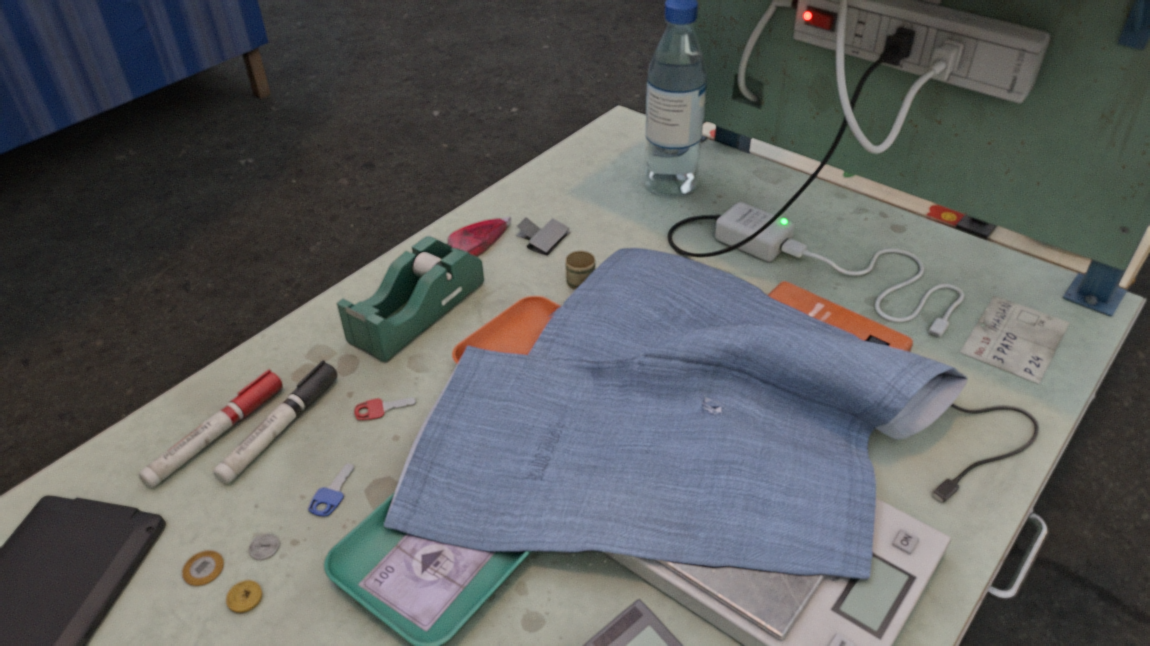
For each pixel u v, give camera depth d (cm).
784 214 100.0
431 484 70.8
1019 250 110.8
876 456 74.0
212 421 76.1
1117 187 79.9
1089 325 85.4
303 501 71.8
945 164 89.1
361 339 83.4
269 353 84.8
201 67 268.2
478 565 66.5
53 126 242.2
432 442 73.3
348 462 74.7
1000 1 78.0
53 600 64.0
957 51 78.2
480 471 71.7
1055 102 79.5
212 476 73.9
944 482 71.1
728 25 96.8
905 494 71.1
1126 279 105.9
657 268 87.1
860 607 61.1
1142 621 149.2
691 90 94.1
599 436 73.4
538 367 79.3
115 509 70.0
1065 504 166.9
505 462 71.9
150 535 68.5
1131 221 80.7
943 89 85.3
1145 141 76.5
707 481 67.9
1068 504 166.8
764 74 97.1
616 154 110.3
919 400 71.9
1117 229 81.8
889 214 99.6
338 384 81.5
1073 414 77.0
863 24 83.7
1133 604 151.5
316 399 80.2
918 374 69.1
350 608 64.6
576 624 63.3
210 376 82.7
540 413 75.5
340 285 92.2
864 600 61.5
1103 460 174.4
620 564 66.8
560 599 64.8
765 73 96.9
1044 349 82.9
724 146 111.1
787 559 62.9
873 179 95.3
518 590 65.4
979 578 65.4
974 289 89.7
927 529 65.8
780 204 101.5
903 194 120.1
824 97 93.9
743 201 102.1
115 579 65.5
